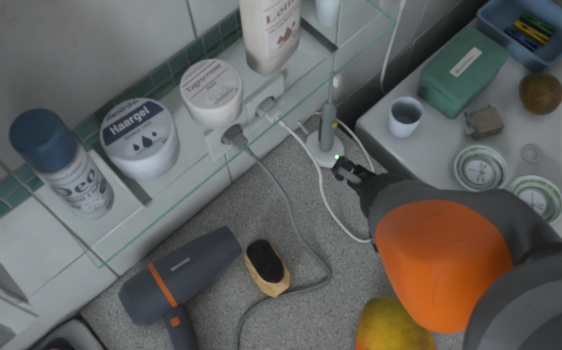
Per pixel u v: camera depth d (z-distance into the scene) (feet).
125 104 2.087
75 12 1.755
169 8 2.036
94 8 1.796
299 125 3.588
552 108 3.491
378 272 3.235
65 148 1.683
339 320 3.132
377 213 2.267
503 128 3.630
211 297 3.205
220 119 2.155
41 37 1.730
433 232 1.876
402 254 1.901
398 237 1.964
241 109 2.228
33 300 2.769
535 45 3.829
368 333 2.802
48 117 1.651
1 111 1.818
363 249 3.293
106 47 1.947
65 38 1.796
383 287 3.200
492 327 1.449
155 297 2.957
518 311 1.416
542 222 1.882
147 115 2.065
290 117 3.450
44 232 2.442
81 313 3.193
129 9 1.903
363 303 3.166
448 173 3.512
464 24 4.670
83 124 2.139
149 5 1.956
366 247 3.298
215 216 3.405
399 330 2.746
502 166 3.460
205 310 3.176
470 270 1.809
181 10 2.088
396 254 1.940
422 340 2.742
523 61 3.773
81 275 2.938
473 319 1.523
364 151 3.537
